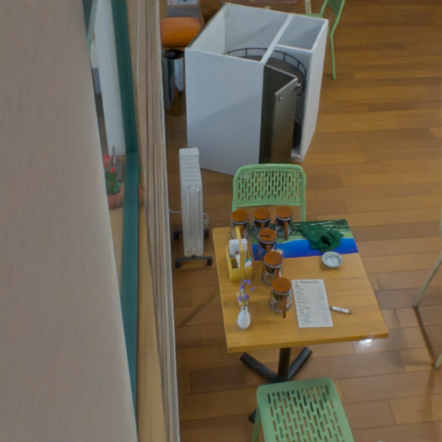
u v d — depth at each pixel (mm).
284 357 2998
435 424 3052
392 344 3424
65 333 319
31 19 274
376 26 6791
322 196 4426
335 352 3368
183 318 3515
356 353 3368
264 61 4005
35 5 285
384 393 3179
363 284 2691
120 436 578
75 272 362
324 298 2616
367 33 6639
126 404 661
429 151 4921
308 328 2492
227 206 4301
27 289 241
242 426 3007
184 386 3169
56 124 324
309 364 3301
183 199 3528
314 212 4284
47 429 264
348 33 6621
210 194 4398
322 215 4262
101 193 522
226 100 4230
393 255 3977
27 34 265
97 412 427
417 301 3606
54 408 281
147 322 2619
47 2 316
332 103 5456
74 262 360
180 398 3114
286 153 4111
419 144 4995
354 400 3141
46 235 283
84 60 454
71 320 339
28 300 242
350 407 3109
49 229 291
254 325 2494
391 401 3144
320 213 4278
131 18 485
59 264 312
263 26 4744
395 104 5481
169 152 4784
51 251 293
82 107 430
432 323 3551
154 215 779
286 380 3115
